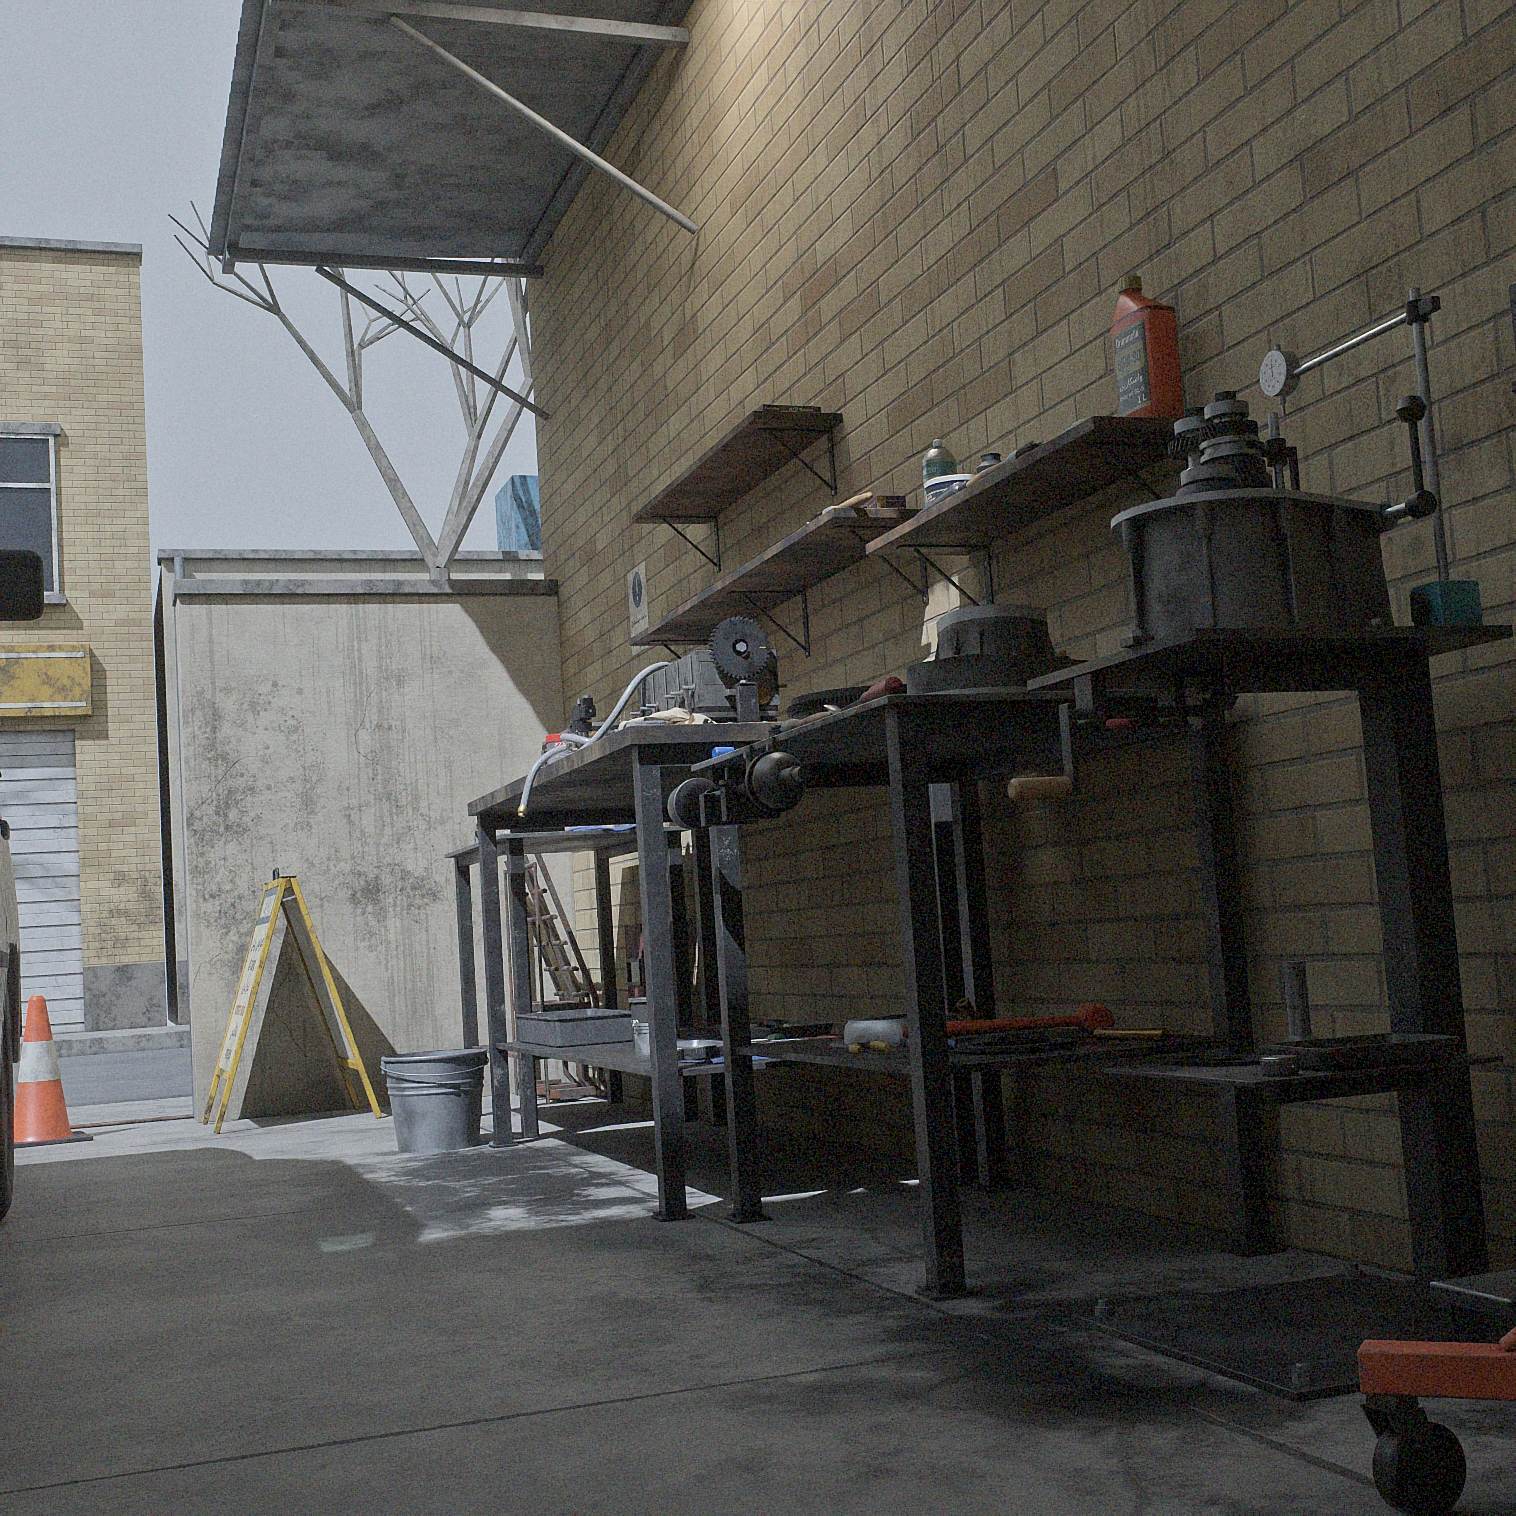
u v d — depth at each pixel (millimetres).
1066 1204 3201
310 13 5008
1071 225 3157
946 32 3586
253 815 6295
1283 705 2637
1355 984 2505
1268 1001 2693
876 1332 2292
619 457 5883
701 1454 1803
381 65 5361
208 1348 2465
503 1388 2129
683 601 5295
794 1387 2043
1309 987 2600
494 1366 2245
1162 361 2764
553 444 6710
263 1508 1720
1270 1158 2701
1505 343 2203
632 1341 2334
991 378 3453
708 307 5000
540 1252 3064
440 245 6792
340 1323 2575
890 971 3984
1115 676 2228
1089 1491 1607
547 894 6595
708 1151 4350
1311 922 2591
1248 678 2122
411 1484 1766
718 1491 1679
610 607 6043
